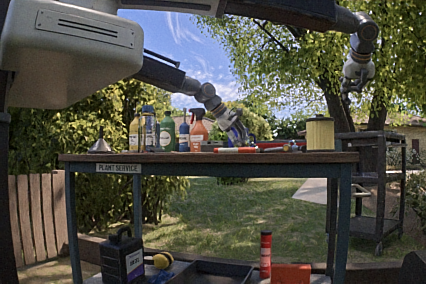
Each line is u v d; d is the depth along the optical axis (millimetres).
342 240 769
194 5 553
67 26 383
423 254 921
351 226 2436
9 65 411
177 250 2484
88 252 2037
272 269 1065
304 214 4039
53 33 368
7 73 482
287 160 815
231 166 894
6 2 441
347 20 573
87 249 2041
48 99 721
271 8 552
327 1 563
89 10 412
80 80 562
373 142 2172
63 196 2150
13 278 452
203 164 925
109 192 2830
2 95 472
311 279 1237
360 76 692
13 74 501
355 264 1474
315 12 558
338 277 766
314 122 911
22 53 369
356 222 2572
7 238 454
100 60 450
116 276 1133
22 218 1718
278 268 1061
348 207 768
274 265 1087
